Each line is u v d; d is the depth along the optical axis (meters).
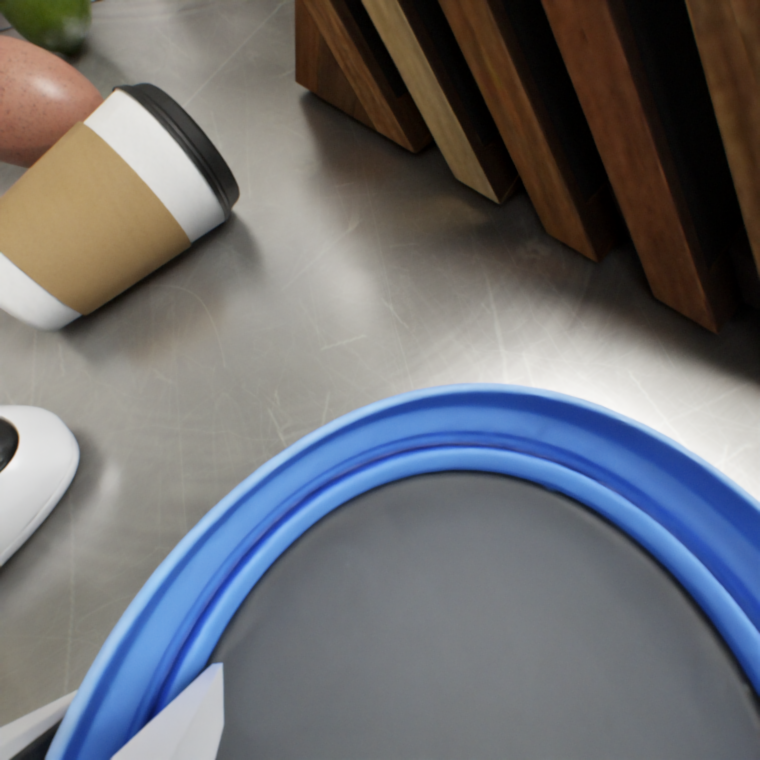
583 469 0.132
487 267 0.210
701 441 0.170
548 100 0.178
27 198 0.162
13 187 0.167
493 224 0.222
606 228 0.202
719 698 0.114
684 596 0.126
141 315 0.204
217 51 0.296
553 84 0.179
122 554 0.159
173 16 0.317
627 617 0.119
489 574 0.118
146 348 0.197
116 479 0.171
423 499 0.126
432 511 0.125
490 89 0.181
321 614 0.107
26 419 0.157
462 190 0.233
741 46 0.120
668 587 0.127
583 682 0.108
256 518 0.102
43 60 0.210
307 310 0.203
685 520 0.123
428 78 0.199
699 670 0.116
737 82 0.125
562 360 0.187
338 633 0.105
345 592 0.110
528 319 0.197
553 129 0.180
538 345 0.191
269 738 0.093
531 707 0.103
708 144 0.168
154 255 0.189
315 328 0.198
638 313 0.196
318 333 0.197
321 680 0.100
